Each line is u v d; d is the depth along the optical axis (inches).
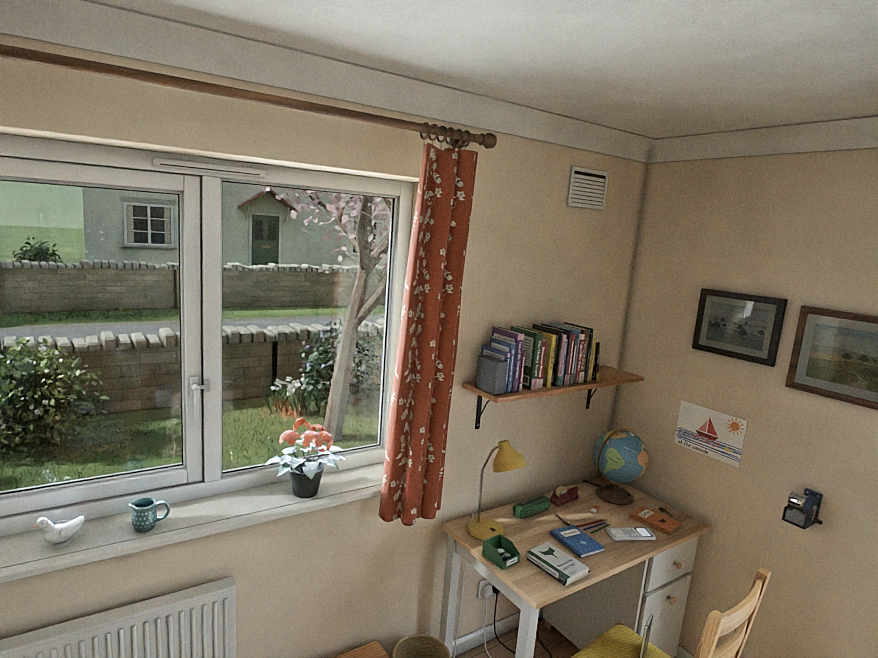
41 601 59.32
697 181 92.79
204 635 67.21
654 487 102.42
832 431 77.47
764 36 46.61
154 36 54.10
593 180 93.40
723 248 89.58
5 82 49.33
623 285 103.73
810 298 79.14
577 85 65.97
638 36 48.88
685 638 98.18
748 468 87.66
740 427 88.43
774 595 84.97
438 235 71.02
